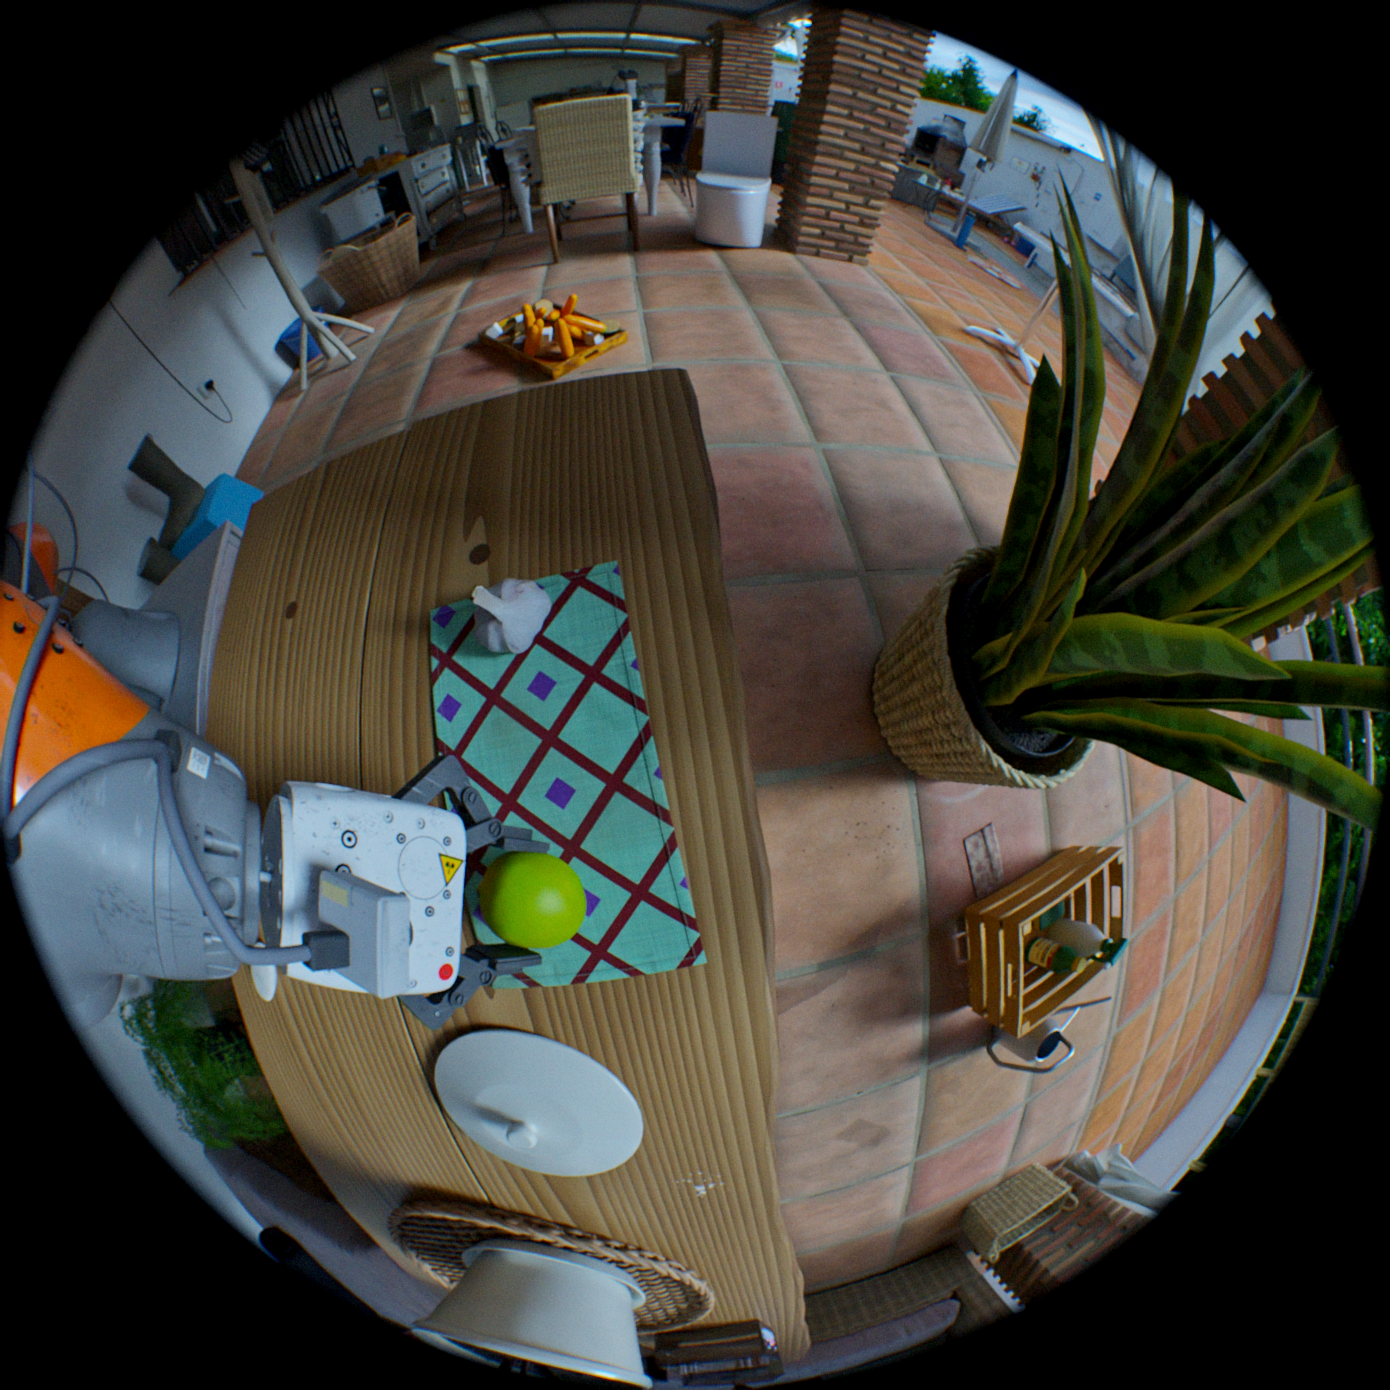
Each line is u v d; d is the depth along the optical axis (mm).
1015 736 573
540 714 319
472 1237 154
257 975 229
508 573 350
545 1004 270
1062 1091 602
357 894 101
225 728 306
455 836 193
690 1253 181
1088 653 294
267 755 303
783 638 917
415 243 1167
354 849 140
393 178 830
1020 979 555
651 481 375
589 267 1342
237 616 338
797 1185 586
